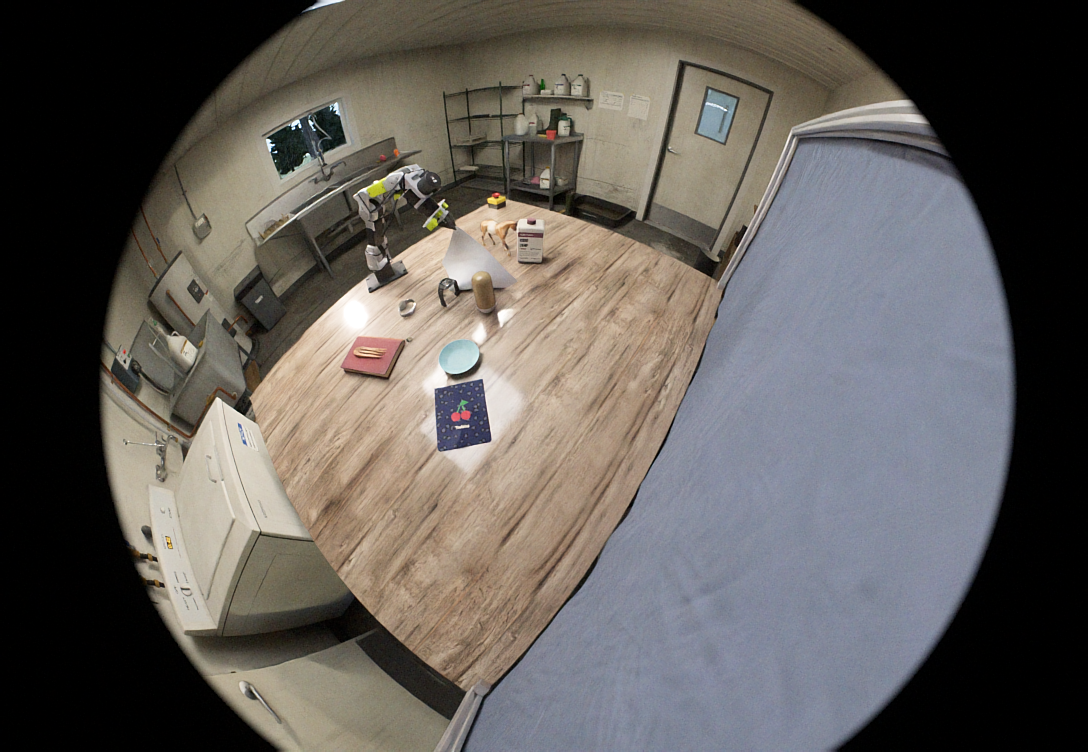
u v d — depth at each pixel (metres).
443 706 0.568
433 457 0.595
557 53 1.369
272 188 1.156
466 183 3.336
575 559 0.503
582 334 0.795
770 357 0.279
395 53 0.960
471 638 0.397
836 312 0.153
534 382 0.707
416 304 0.840
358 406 0.644
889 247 0.078
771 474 0.172
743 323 0.472
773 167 1.436
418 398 0.668
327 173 1.604
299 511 0.476
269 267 1.653
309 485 0.517
